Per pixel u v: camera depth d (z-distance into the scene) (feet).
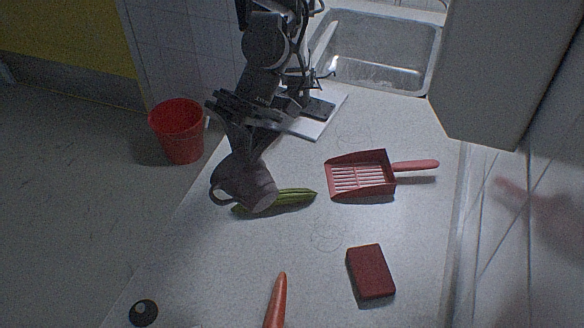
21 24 7.809
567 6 1.431
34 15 7.536
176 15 6.499
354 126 3.852
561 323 1.084
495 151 2.403
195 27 6.541
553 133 1.511
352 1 5.372
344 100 4.066
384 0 5.309
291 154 3.626
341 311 2.718
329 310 2.723
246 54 1.861
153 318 2.668
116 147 7.876
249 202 2.358
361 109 4.006
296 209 3.247
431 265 2.931
